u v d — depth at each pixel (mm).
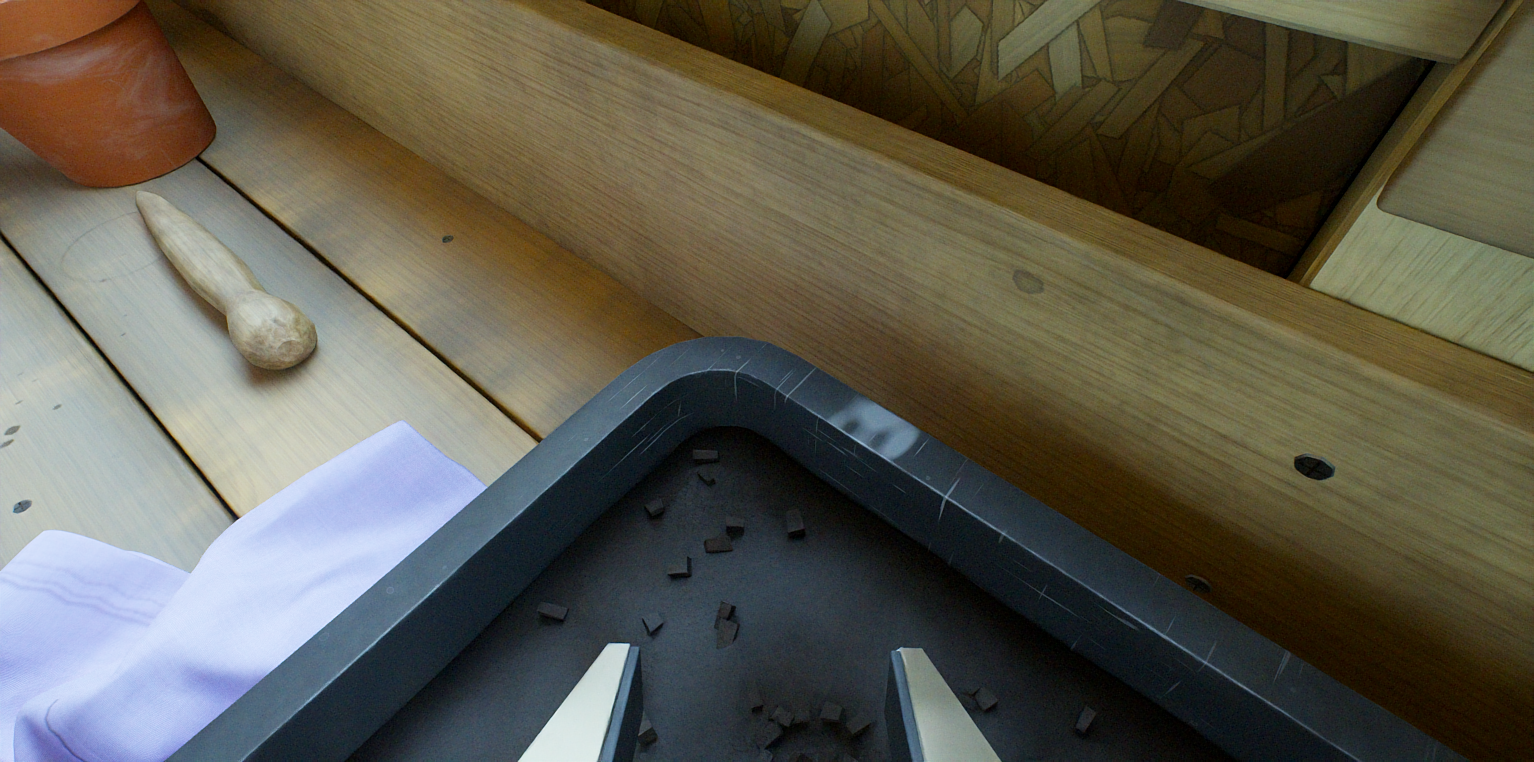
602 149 319
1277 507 200
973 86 289
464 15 324
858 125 227
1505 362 160
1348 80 209
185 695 248
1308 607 217
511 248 428
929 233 221
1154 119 251
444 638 185
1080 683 178
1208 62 229
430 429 349
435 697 183
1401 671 210
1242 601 234
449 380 368
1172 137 251
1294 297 173
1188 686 164
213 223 459
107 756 236
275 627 265
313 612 268
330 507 302
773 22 336
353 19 411
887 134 223
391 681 177
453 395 362
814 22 321
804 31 328
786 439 220
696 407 222
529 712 180
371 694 174
